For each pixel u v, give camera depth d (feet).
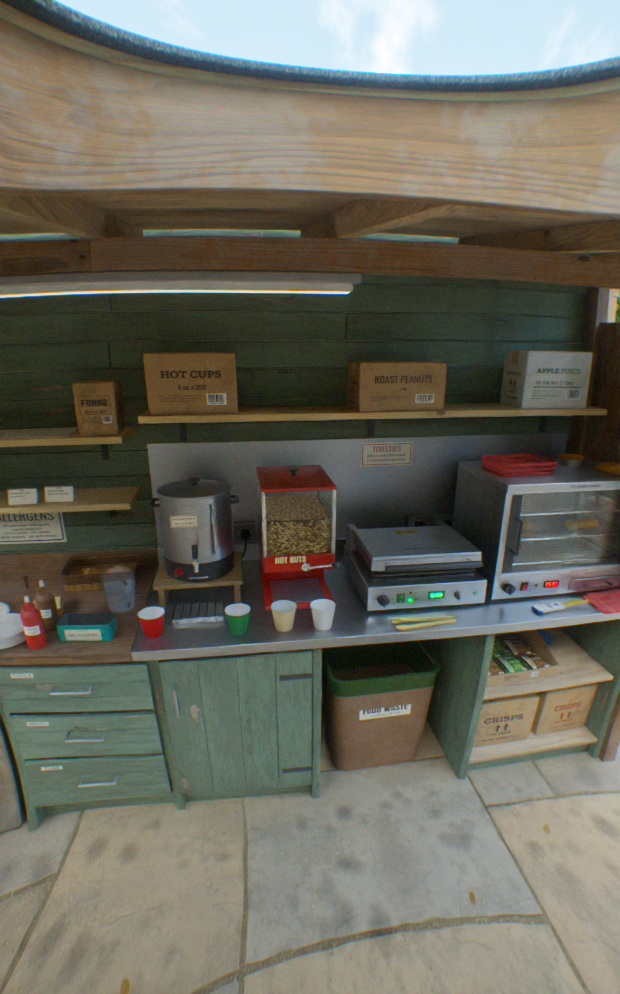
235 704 5.472
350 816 5.951
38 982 4.883
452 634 5.499
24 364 6.132
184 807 6.015
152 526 7.034
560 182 1.630
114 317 6.103
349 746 6.510
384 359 6.708
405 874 5.267
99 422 5.794
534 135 1.573
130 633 5.387
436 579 5.865
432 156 1.554
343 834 5.696
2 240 5.629
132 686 5.226
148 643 5.205
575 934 5.074
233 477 6.918
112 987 4.765
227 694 5.414
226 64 1.380
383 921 4.940
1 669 4.970
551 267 4.380
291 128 1.477
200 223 5.160
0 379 6.146
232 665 5.299
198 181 1.496
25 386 6.218
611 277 4.476
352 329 6.527
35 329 6.017
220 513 5.771
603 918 5.202
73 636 5.179
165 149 1.451
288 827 5.796
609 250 3.675
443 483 7.371
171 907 5.055
